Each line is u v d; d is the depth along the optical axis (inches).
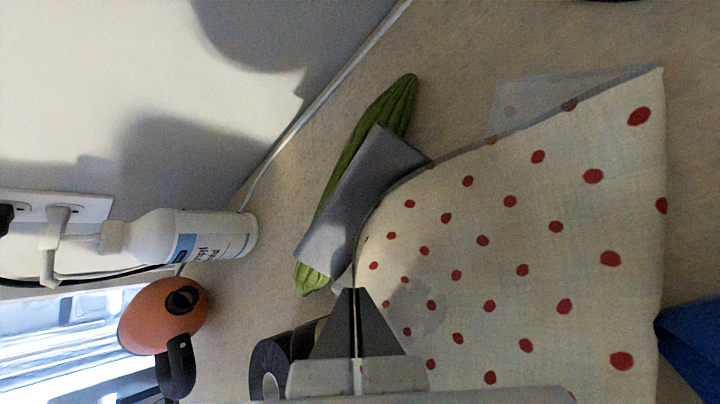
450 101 6.25
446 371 5.52
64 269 16.40
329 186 6.76
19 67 6.44
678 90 3.82
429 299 6.02
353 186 5.60
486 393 2.74
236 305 12.87
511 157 5.03
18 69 6.47
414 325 6.21
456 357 5.42
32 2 5.52
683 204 3.68
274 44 7.92
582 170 4.19
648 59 4.06
